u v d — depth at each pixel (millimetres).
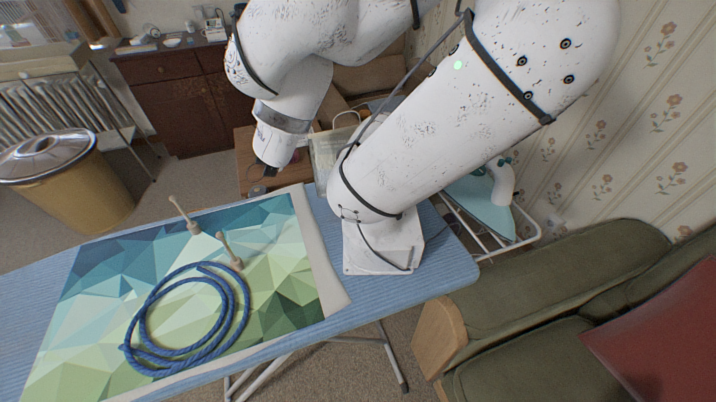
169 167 2170
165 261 543
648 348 692
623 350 734
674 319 665
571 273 804
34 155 1397
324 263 531
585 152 1125
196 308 477
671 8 802
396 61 1848
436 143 198
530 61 150
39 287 514
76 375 412
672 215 917
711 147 797
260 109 344
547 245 895
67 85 1849
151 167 2176
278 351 431
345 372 1177
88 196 1564
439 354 863
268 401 1114
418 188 236
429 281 501
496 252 553
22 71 1421
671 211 917
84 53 1574
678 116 845
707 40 754
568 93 159
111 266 539
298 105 336
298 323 454
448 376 918
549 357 820
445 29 1721
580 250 853
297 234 579
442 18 1722
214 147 2199
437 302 779
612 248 851
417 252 482
